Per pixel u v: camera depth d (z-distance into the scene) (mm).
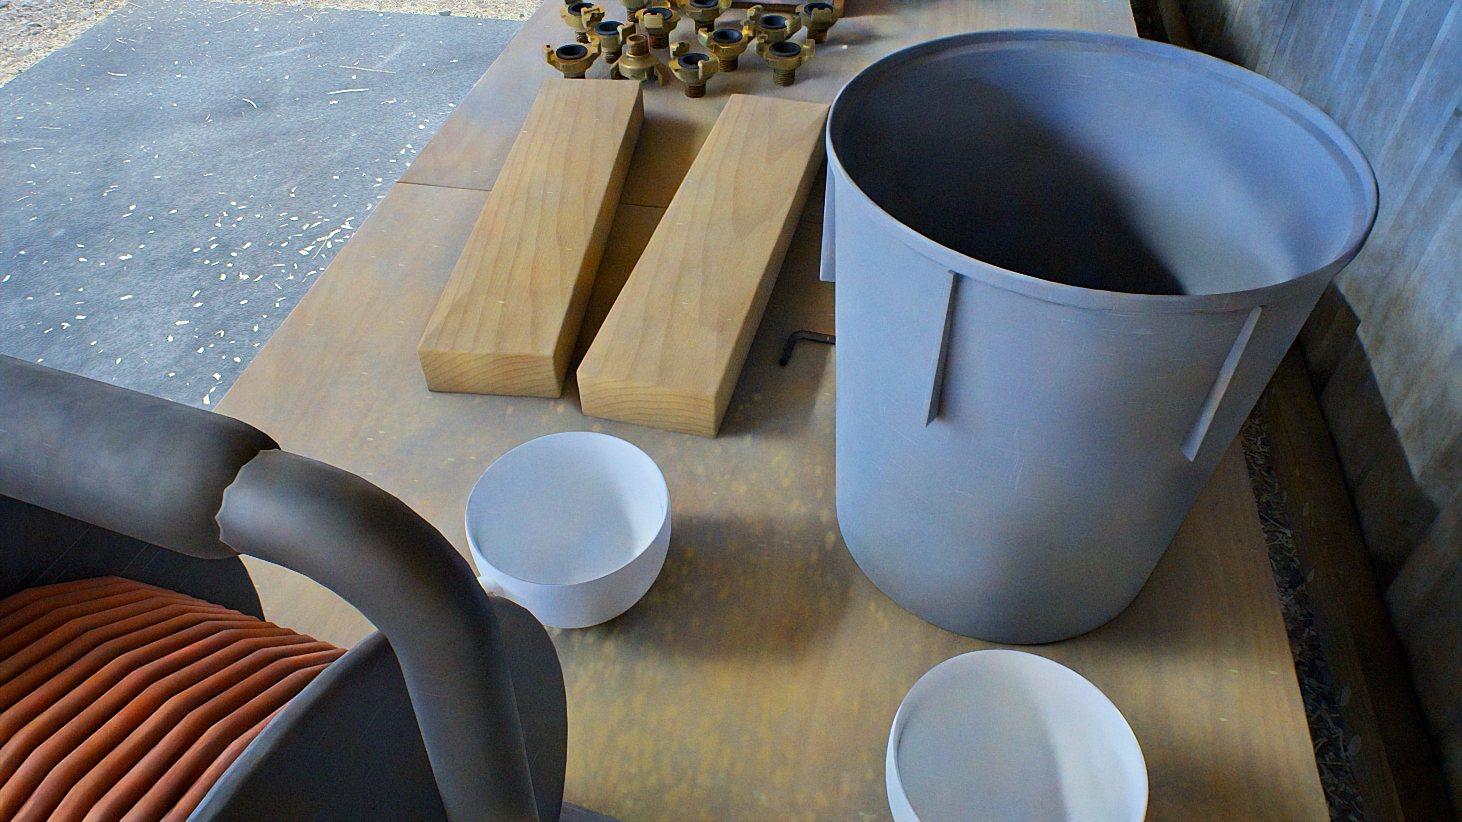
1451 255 739
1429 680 699
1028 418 392
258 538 162
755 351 685
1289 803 452
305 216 1245
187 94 1493
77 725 227
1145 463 407
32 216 1256
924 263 372
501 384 647
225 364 1043
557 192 763
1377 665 725
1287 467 893
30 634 253
